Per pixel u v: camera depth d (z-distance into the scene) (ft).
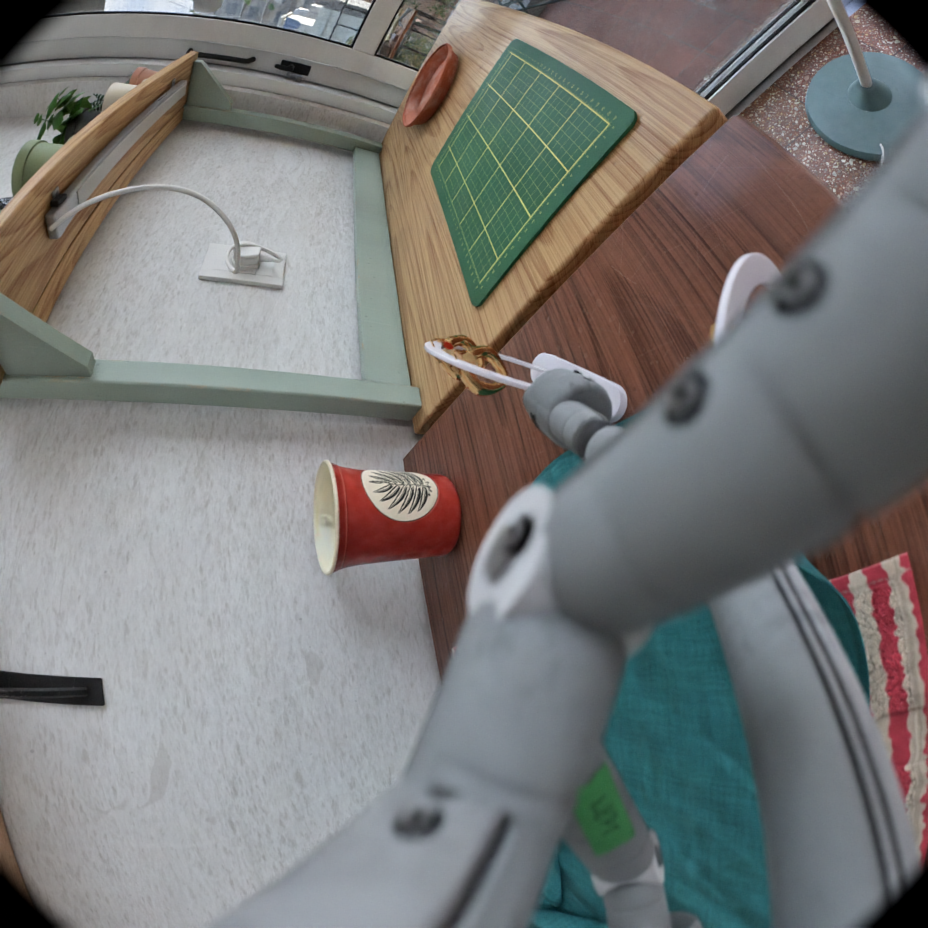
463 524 1.062
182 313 1.248
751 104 2.048
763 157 0.368
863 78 0.961
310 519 1.227
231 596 1.002
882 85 0.914
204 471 1.100
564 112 0.783
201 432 1.140
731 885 0.306
